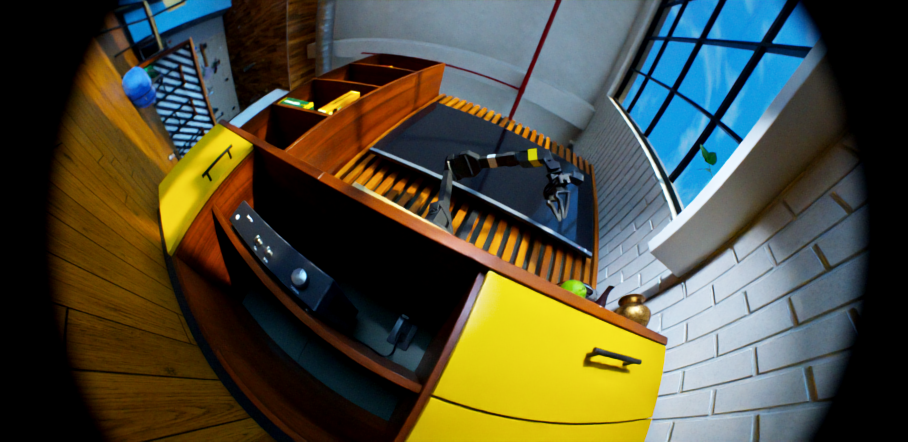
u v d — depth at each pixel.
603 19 1.047
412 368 0.620
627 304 0.461
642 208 0.791
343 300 0.464
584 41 1.427
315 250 0.750
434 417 0.227
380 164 1.017
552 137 2.668
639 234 0.766
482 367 0.283
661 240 0.404
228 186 0.366
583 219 0.998
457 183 0.928
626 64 1.212
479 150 1.086
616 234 0.973
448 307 0.618
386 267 0.576
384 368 0.287
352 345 0.334
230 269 0.451
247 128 0.661
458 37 2.001
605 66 1.543
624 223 0.923
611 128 1.395
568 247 0.981
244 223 0.375
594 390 0.273
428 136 1.069
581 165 1.429
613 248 0.956
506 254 0.890
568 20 1.292
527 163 0.720
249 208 0.399
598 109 1.817
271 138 0.889
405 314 0.711
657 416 0.213
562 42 1.579
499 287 0.358
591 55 1.530
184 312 0.169
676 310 0.386
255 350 0.320
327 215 0.499
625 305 0.462
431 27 1.949
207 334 0.165
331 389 0.497
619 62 1.320
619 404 0.251
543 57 1.855
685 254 0.367
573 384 0.280
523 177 1.047
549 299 0.363
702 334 0.232
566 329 0.337
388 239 0.444
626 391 0.269
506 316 0.333
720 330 0.175
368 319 0.675
